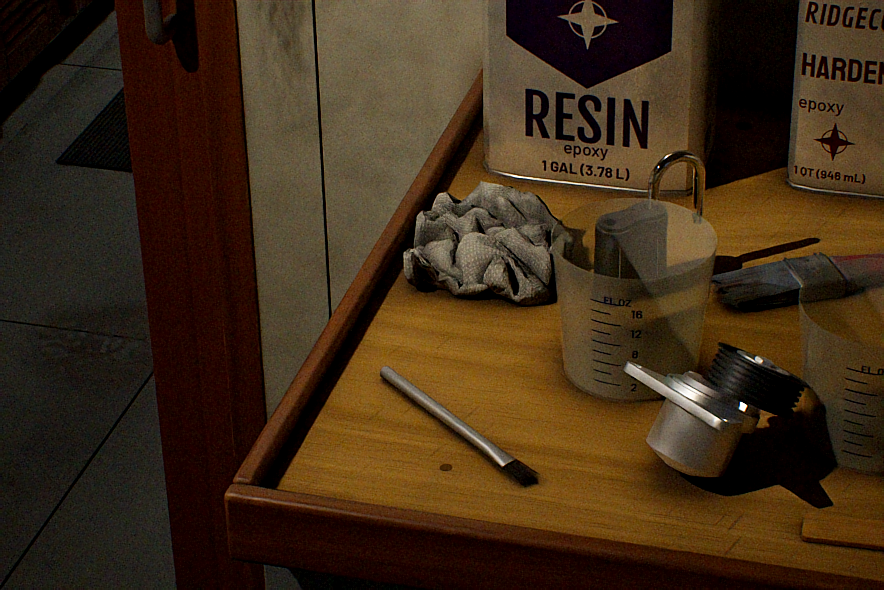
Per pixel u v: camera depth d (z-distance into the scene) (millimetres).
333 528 1267
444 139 1660
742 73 1730
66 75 3980
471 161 1663
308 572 1349
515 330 1455
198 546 2199
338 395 1392
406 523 1253
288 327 1977
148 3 1835
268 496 1275
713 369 1304
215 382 2086
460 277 1486
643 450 1334
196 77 1918
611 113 1585
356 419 1369
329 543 1274
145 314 3260
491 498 1295
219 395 2093
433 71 1804
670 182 1604
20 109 3863
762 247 1543
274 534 1282
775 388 1286
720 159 1658
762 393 1288
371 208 1888
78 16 4154
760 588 1206
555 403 1380
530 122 1607
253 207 1921
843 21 1535
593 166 1611
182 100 1934
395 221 1552
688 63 1554
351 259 1921
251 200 1918
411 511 1259
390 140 1848
